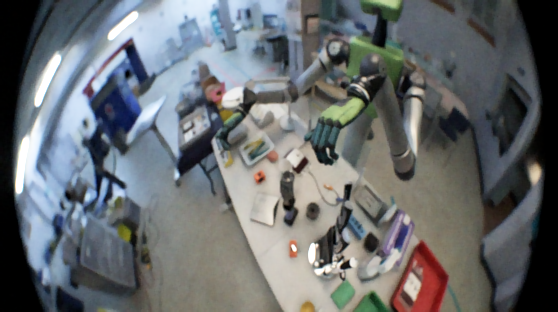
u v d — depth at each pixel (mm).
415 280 369
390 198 1349
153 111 1355
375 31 441
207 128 1163
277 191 806
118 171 2219
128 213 1271
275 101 756
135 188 1852
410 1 2088
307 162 886
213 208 1572
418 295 331
